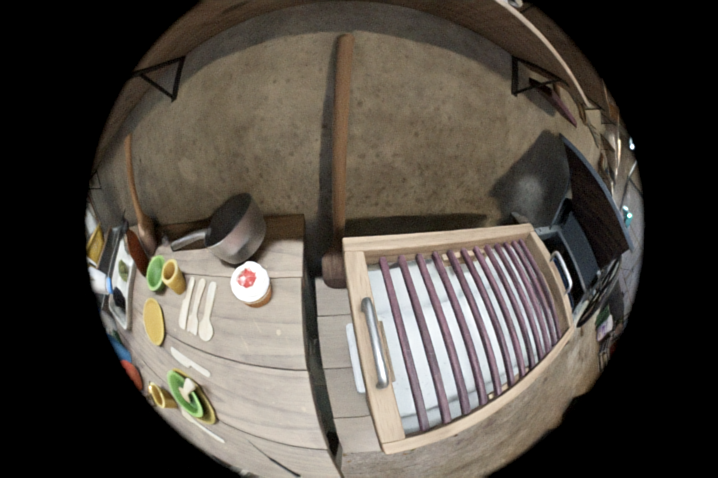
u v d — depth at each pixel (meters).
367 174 0.442
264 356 0.237
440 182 0.482
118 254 0.172
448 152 0.430
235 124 0.310
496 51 0.236
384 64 0.289
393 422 0.151
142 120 0.134
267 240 0.400
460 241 0.380
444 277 0.340
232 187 0.399
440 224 0.576
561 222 0.529
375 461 0.354
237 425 0.104
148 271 0.233
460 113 0.367
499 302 0.306
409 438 0.125
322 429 0.166
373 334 0.212
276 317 0.289
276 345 0.255
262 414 0.153
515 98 0.329
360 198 0.480
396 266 0.409
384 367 0.184
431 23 0.212
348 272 0.316
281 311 0.298
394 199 0.496
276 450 0.084
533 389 0.518
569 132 0.372
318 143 0.379
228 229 0.379
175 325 0.210
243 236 0.299
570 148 0.293
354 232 0.545
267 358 0.235
